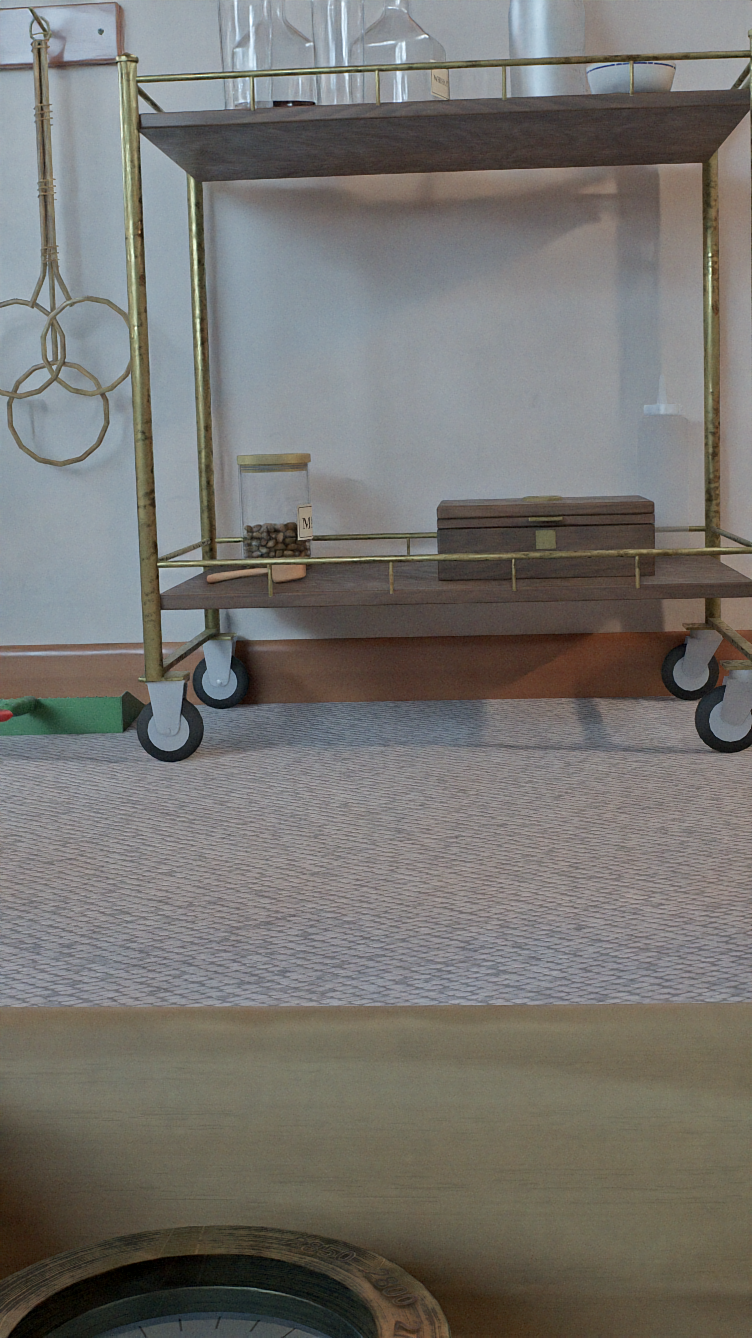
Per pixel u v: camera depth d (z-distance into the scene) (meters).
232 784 1.871
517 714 2.273
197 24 2.318
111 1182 0.289
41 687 2.448
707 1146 0.281
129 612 2.440
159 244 2.364
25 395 2.333
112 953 1.266
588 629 2.400
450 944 1.264
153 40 2.325
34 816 1.738
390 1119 0.284
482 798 1.762
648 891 1.391
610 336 2.341
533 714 2.270
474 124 1.930
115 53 2.311
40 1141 0.289
